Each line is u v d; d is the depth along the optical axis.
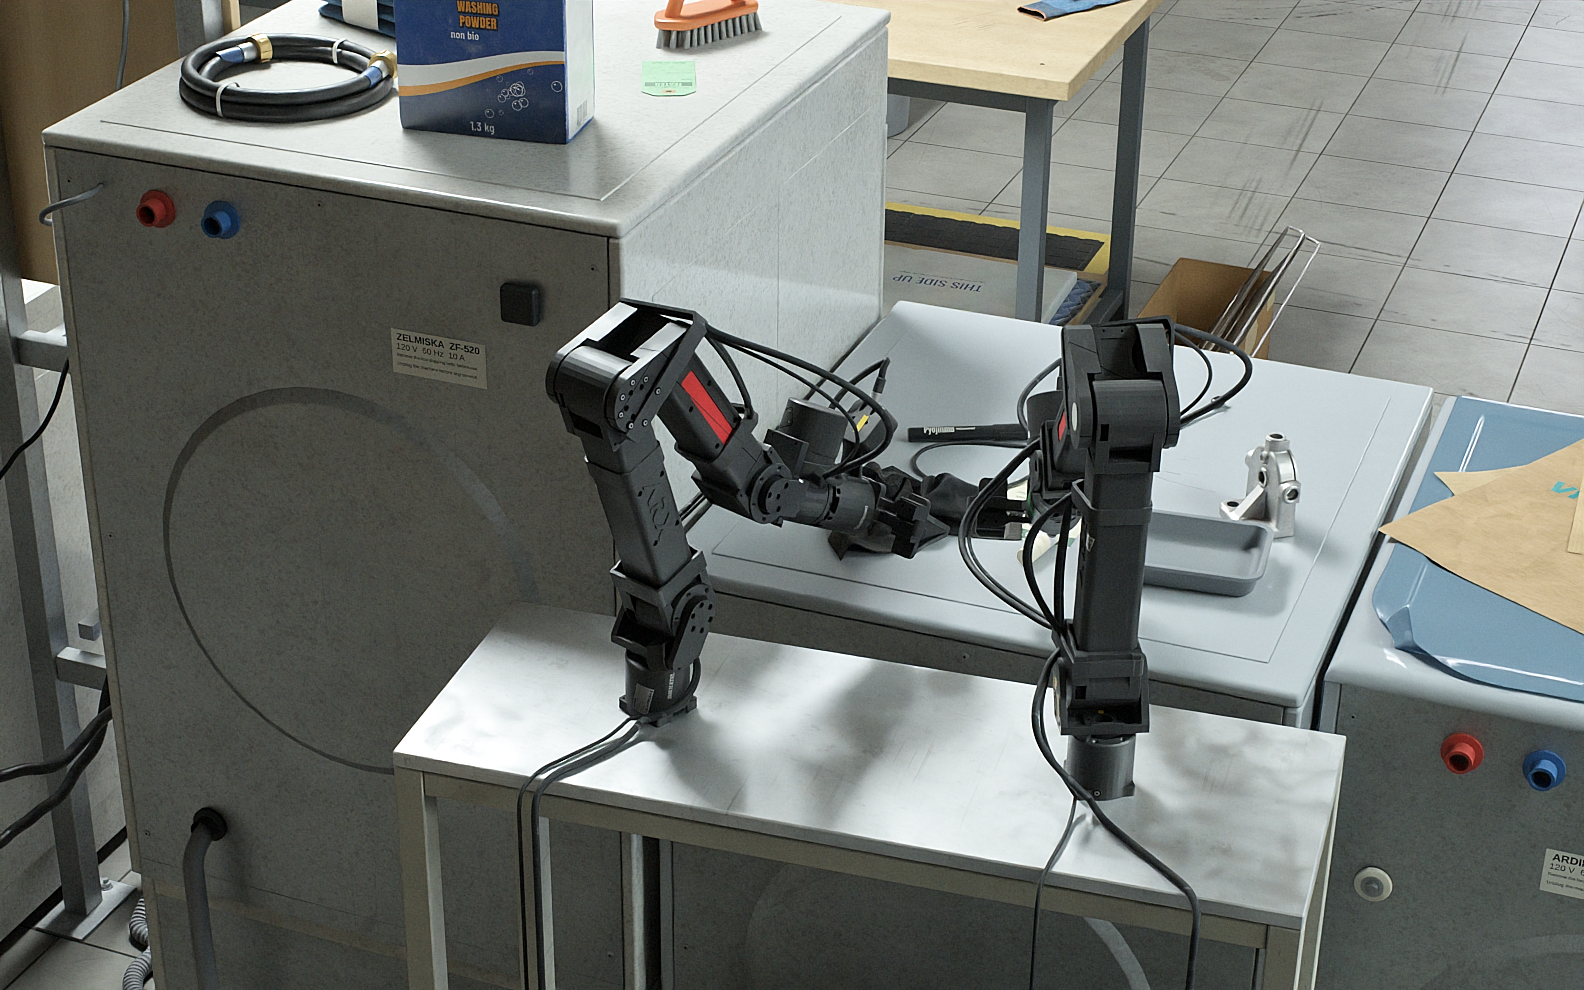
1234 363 3.319
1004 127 6.983
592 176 2.770
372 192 2.756
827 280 3.253
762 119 2.961
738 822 2.421
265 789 3.181
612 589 2.862
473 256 2.746
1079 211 6.465
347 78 3.036
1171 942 2.816
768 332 3.101
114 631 3.163
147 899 3.364
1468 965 2.771
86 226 2.917
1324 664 2.741
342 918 3.226
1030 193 4.815
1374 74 7.408
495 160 2.808
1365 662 2.685
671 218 2.774
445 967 2.634
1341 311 5.953
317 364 2.880
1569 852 2.676
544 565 2.882
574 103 2.852
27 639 3.723
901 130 6.930
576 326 2.735
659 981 3.163
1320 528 2.935
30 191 3.433
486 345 2.787
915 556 2.868
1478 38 7.709
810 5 3.305
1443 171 6.742
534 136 2.853
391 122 2.908
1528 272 6.167
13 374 3.522
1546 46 7.654
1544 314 5.955
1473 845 2.713
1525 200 6.573
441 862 3.125
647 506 2.428
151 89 3.003
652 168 2.799
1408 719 2.678
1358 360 5.723
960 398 3.216
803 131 3.086
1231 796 2.452
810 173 3.130
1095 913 2.354
